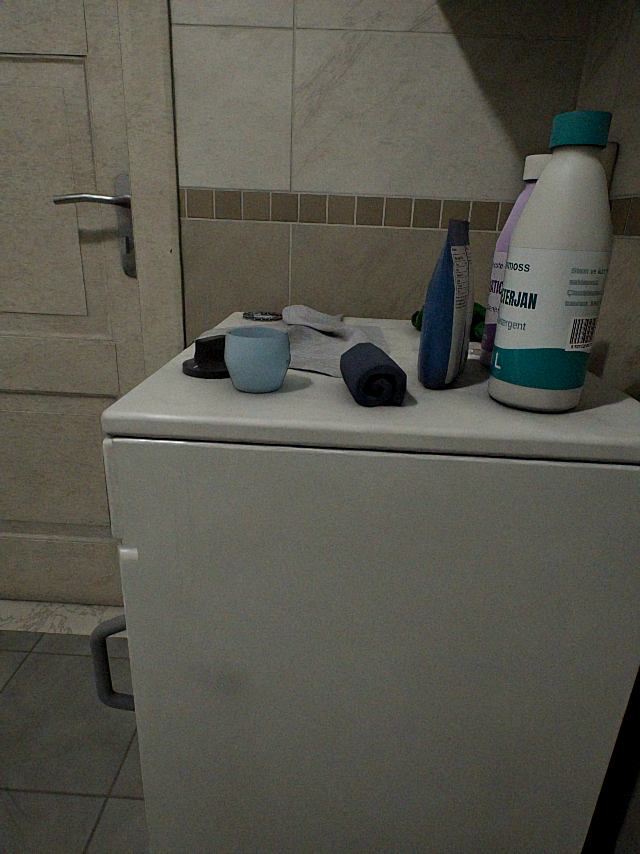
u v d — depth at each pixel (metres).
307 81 0.935
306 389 0.556
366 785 0.610
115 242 1.148
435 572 0.509
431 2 0.888
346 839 0.643
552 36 0.898
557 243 0.459
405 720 0.574
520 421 0.489
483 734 0.577
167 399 0.507
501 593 0.514
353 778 0.607
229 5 0.901
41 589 1.471
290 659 0.552
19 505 1.386
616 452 0.460
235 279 1.055
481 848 0.639
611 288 0.786
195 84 0.943
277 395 0.533
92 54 1.031
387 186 0.987
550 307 0.475
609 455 0.461
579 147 0.453
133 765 1.059
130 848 0.920
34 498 1.377
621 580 0.503
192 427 0.468
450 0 0.886
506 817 0.619
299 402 0.514
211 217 1.018
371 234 1.016
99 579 1.451
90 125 1.078
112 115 1.065
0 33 1.025
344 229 1.015
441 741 0.583
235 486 0.487
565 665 0.540
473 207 0.993
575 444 0.459
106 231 1.141
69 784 1.019
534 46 0.903
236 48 0.922
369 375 0.500
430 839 0.637
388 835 0.638
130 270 1.161
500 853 0.640
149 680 0.570
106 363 1.242
